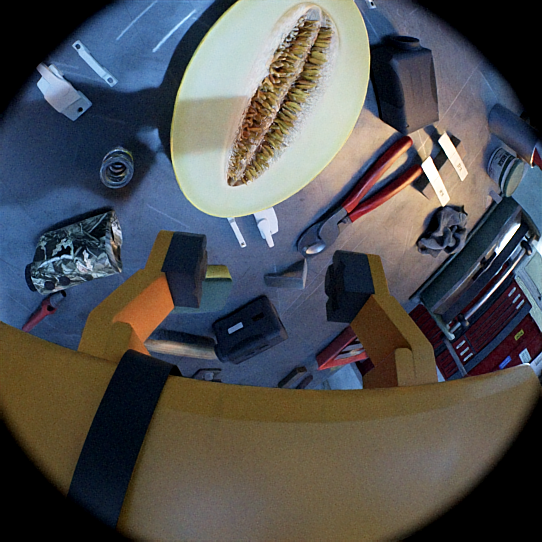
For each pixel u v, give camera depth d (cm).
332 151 23.3
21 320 30.7
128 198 26.8
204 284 36.0
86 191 23.9
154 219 30.1
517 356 168.6
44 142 17.8
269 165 22.2
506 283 164.7
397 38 20.3
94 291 33.7
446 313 76.9
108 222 24.3
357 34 15.0
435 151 37.4
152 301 7.4
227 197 23.2
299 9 12.7
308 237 40.7
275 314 45.7
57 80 13.4
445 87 28.0
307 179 24.7
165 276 7.4
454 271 69.6
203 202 22.6
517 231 59.3
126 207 27.4
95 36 13.1
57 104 15.3
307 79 18.0
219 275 37.6
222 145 19.5
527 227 56.1
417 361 6.3
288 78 17.3
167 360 53.4
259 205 25.0
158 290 7.4
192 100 16.1
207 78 15.2
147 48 16.4
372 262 8.4
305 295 53.5
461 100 30.3
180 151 18.6
